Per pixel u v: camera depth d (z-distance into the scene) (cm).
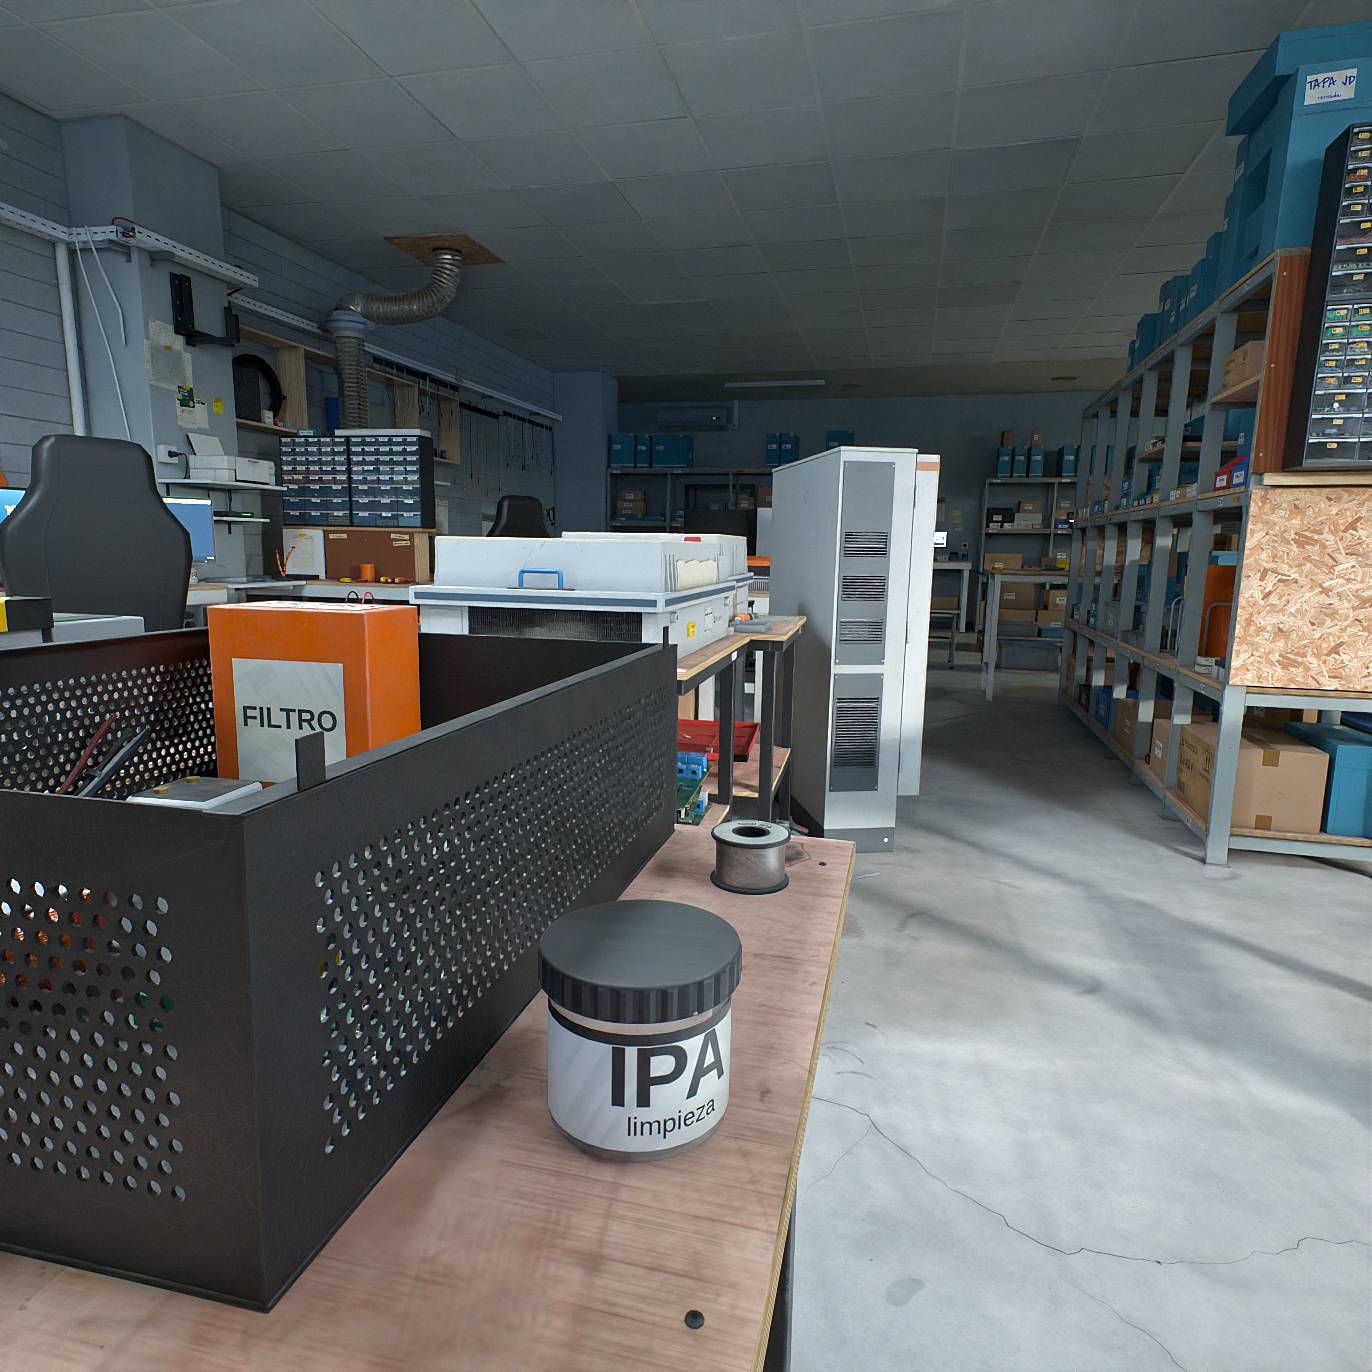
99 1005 26.3
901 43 357.9
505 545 170.2
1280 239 271.3
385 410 716.8
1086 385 1069.5
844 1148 154.2
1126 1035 192.4
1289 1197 146.1
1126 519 438.3
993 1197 143.7
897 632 292.0
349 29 356.7
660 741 65.1
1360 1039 194.0
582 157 465.1
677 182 493.8
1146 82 386.5
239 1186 26.0
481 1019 38.8
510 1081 37.4
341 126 438.1
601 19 344.9
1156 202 515.7
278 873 25.5
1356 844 290.7
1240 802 299.8
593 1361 24.9
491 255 620.3
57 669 61.9
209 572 497.9
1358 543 274.5
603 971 32.1
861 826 300.8
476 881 37.5
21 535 286.7
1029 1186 146.4
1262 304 317.5
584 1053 32.2
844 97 400.0
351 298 605.7
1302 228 269.6
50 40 374.1
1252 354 293.4
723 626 222.4
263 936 25.1
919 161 463.8
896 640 292.4
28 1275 27.7
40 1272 27.8
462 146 455.0
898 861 295.3
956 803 364.5
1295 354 271.2
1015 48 361.0
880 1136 157.5
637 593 158.4
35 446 288.0
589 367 1006.6
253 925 24.7
